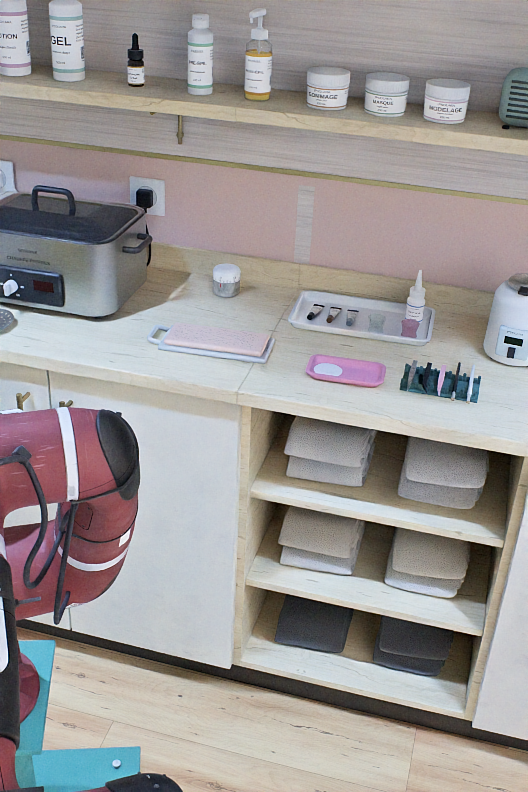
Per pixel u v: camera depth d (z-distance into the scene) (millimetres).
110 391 1814
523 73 1661
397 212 1977
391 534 2155
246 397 1710
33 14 1977
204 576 1992
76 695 2158
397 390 1736
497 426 1642
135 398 1806
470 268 1995
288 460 1978
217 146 2014
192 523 1926
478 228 1947
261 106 1776
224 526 1907
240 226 2091
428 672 2086
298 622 2166
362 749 2062
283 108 1770
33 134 2117
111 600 2108
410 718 2122
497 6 1729
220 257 2127
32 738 1469
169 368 1771
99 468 983
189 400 1774
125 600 2095
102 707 2131
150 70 1970
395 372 1796
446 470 1830
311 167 1981
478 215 1933
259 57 1762
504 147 1667
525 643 1846
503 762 2046
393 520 1822
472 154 1876
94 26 1955
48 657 1618
